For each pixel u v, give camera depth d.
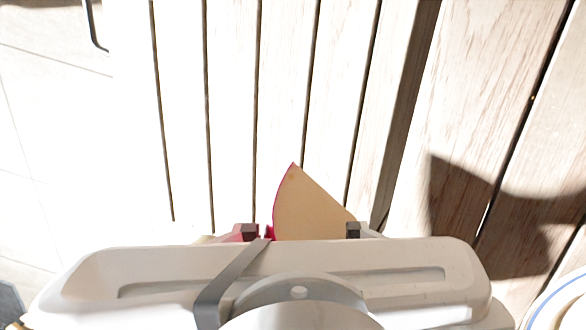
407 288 0.167
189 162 0.602
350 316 0.121
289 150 0.581
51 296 0.117
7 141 1.059
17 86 0.963
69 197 1.162
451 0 0.220
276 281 0.136
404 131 0.759
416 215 0.305
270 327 0.105
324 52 0.500
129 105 0.552
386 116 0.544
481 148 0.271
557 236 0.308
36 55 0.914
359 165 0.589
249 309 0.137
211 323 0.123
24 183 1.141
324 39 0.491
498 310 0.186
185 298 0.122
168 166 0.614
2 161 1.099
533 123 0.259
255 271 0.161
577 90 0.245
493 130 0.263
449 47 0.235
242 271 0.146
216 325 0.123
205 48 0.506
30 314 0.110
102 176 1.111
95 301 0.115
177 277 0.148
